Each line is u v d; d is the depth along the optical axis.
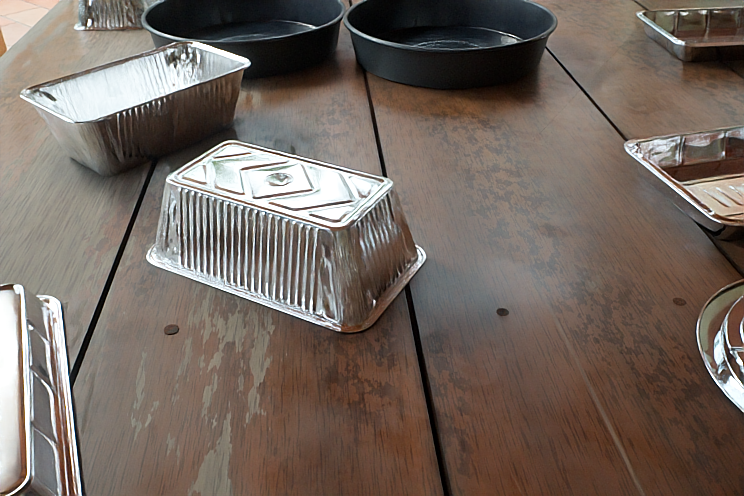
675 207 0.599
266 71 0.861
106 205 0.616
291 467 0.383
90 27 1.037
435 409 0.415
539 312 0.487
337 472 0.380
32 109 0.795
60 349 0.461
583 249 0.550
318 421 0.410
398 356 0.454
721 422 0.404
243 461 0.387
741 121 0.742
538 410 0.413
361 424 0.407
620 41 0.961
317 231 0.461
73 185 0.647
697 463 0.380
